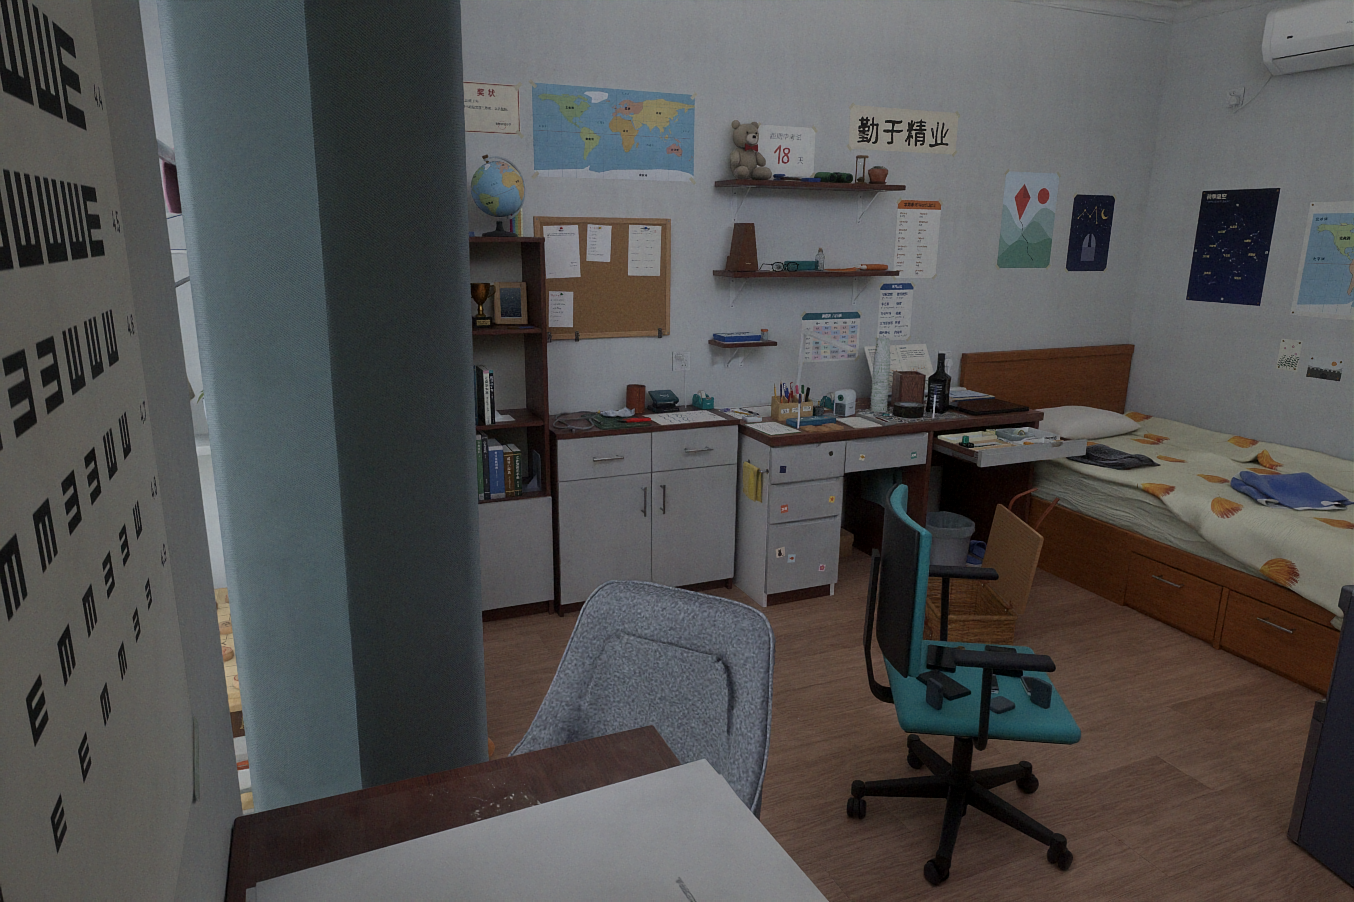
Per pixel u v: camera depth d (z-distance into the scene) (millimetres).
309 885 428
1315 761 2212
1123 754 2674
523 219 3505
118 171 330
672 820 478
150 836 273
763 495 3602
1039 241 4576
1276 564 3124
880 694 2270
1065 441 3730
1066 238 4645
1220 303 4482
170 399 402
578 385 3758
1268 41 3959
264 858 447
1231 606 3291
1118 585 3752
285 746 608
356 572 535
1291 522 3127
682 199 3750
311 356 548
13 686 169
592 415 3701
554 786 508
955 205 4315
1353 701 2103
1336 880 2159
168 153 1357
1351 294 3920
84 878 202
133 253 344
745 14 3671
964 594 3570
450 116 504
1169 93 4639
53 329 219
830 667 3191
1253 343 4344
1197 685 3091
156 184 422
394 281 508
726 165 3793
